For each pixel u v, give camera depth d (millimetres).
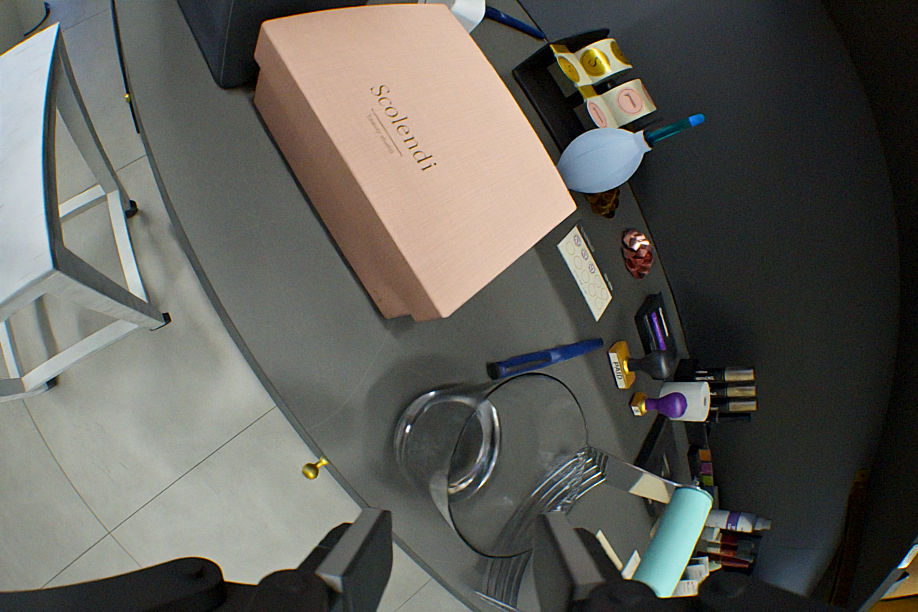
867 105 127
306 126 142
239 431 878
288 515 910
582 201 341
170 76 142
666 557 148
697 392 354
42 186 178
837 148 186
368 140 144
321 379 185
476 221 172
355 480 186
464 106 178
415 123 159
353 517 1022
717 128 291
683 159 343
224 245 162
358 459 189
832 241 237
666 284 442
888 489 142
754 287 348
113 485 622
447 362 230
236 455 860
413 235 151
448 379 229
